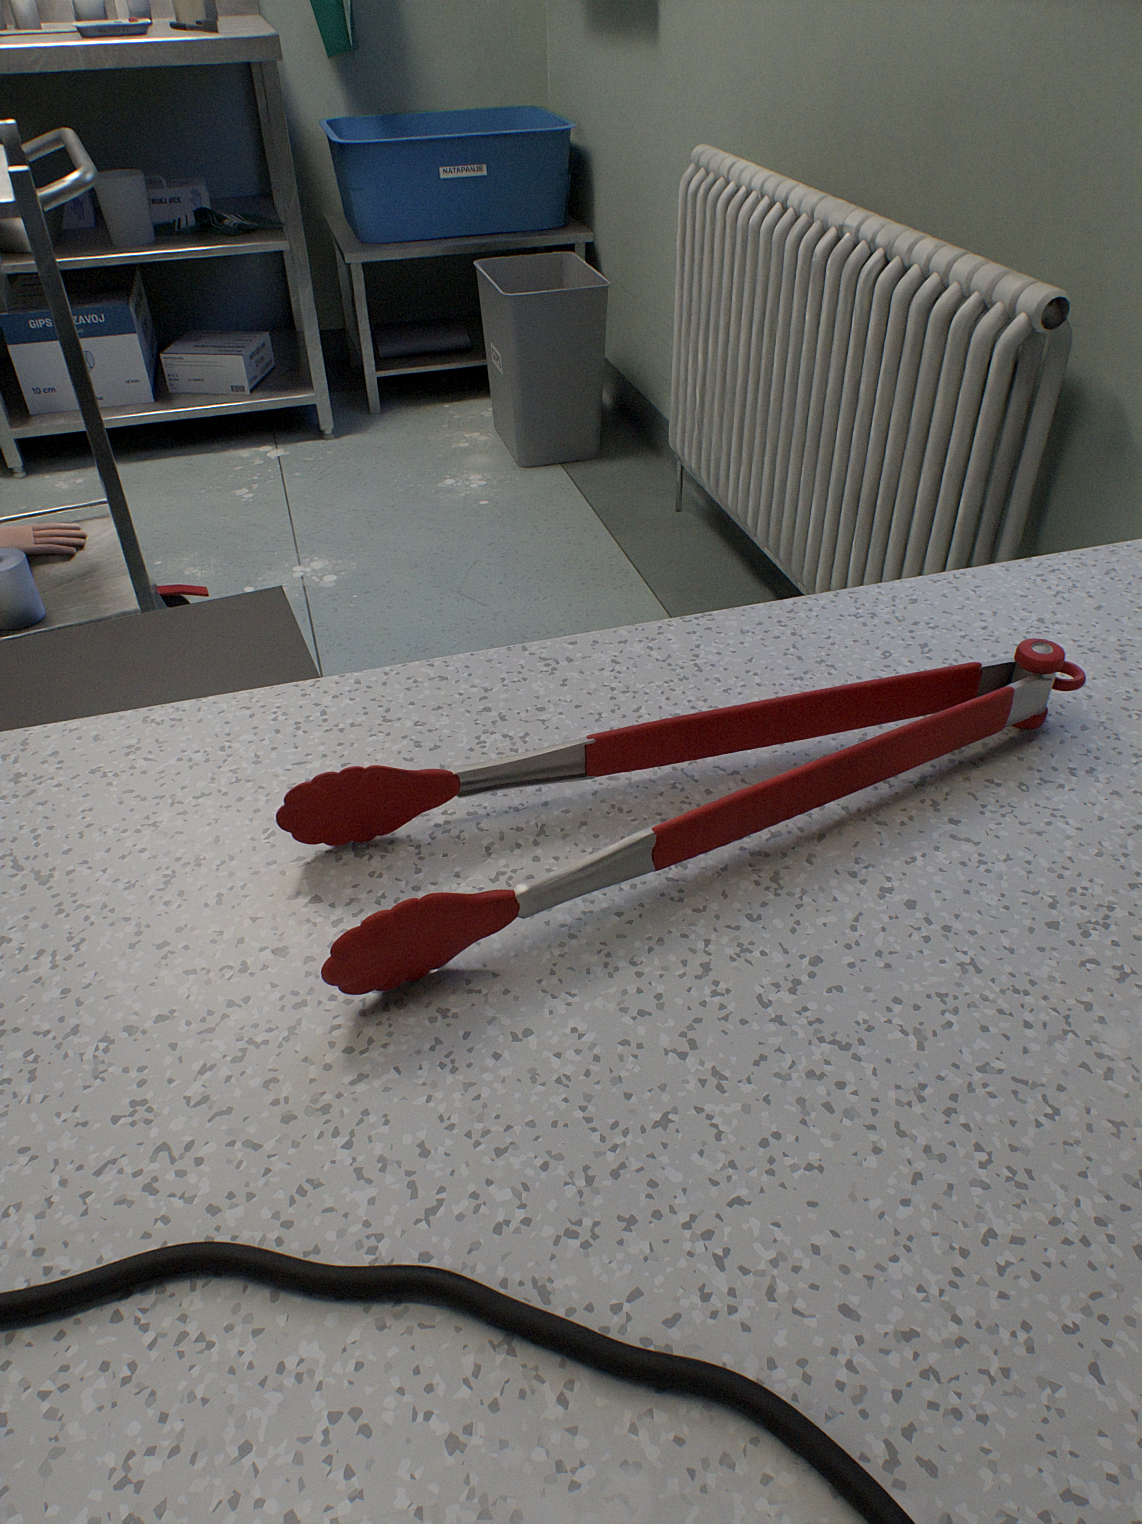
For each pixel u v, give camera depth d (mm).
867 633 438
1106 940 306
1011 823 345
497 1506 199
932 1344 220
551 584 2213
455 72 2982
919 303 1358
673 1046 280
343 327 3293
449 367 2983
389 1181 251
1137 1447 205
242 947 310
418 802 342
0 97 2735
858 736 383
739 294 1854
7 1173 255
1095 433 1280
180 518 2492
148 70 2787
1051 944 305
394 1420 211
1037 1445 206
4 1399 215
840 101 1667
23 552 1565
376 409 2989
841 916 315
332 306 3249
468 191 2755
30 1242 241
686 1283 231
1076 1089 267
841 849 337
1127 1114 262
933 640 433
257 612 1043
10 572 1533
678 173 2309
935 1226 240
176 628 1022
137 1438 209
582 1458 205
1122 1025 282
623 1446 207
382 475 2665
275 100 2375
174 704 407
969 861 332
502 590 2197
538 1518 198
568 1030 284
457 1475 203
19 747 387
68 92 2768
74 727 396
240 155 2954
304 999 294
